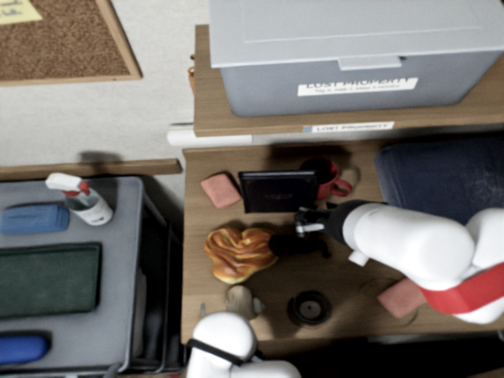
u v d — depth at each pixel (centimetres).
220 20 50.5
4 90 82.8
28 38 69.3
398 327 88.2
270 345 166.0
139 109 90.4
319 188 96.6
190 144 93.7
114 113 91.4
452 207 90.8
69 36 69.3
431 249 42.0
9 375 89.2
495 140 98.4
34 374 89.1
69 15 65.3
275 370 54.6
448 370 146.2
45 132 97.3
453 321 88.4
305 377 160.0
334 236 57.5
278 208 98.7
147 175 116.0
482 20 49.0
